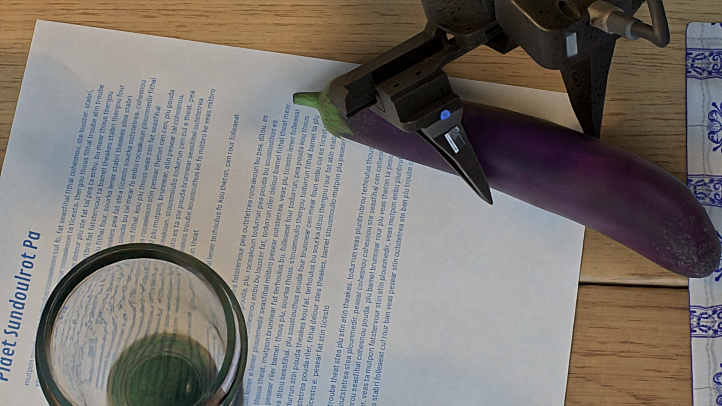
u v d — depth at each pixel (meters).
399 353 0.842
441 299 0.851
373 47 0.895
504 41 0.792
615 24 0.689
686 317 0.848
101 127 0.881
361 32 0.897
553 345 0.843
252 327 0.847
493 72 0.890
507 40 0.788
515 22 0.720
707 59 0.891
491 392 0.836
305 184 0.870
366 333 0.846
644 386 0.838
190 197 0.868
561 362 0.840
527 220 0.864
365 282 0.854
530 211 0.865
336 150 0.876
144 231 0.863
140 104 0.884
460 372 0.839
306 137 0.878
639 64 0.891
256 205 0.867
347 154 0.875
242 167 0.873
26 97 0.886
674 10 0.900
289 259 0.858
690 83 0.886
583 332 0.846
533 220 0.864
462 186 0.869
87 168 0.874
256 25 0.899
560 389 0.836
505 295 0.851
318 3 0.903
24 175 0.873
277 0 0.903
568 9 0.708
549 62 0.716
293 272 0.856
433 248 0.859
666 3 0.902
